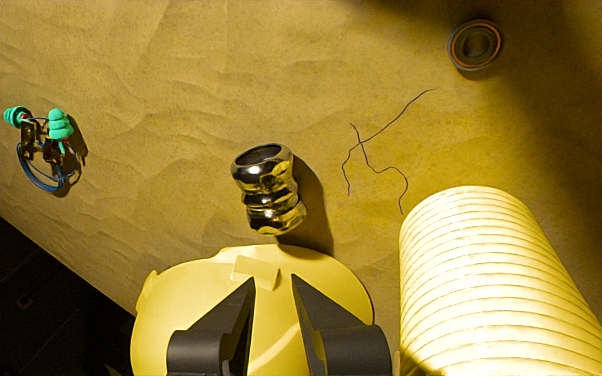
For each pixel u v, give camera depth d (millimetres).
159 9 282
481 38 177
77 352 2075
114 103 371
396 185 259
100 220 514
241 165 305
